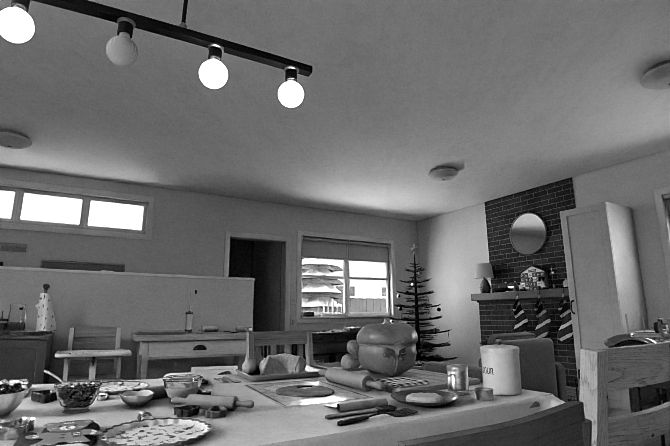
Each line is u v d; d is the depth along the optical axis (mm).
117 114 3370
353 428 956
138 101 3168
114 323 3353
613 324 3921
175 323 3587
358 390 1433
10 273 3060
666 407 837
